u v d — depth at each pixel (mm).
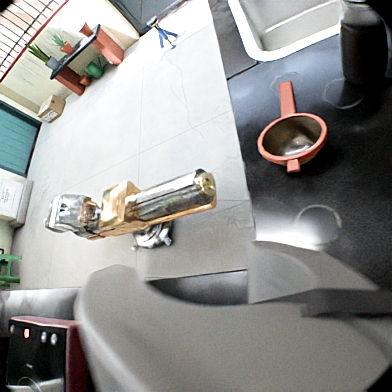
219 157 1465
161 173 1710
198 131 1640
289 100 327
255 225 320
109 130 2337
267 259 109
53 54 2763
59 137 3056
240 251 1197
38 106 3545
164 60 2212
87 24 2370
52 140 3176
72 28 2487
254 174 346
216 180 1421
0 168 3000
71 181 2442
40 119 3740
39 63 2849
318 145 257
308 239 278
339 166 283
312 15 614
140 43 2657
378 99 277
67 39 2606
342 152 286
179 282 357
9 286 2583
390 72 275
